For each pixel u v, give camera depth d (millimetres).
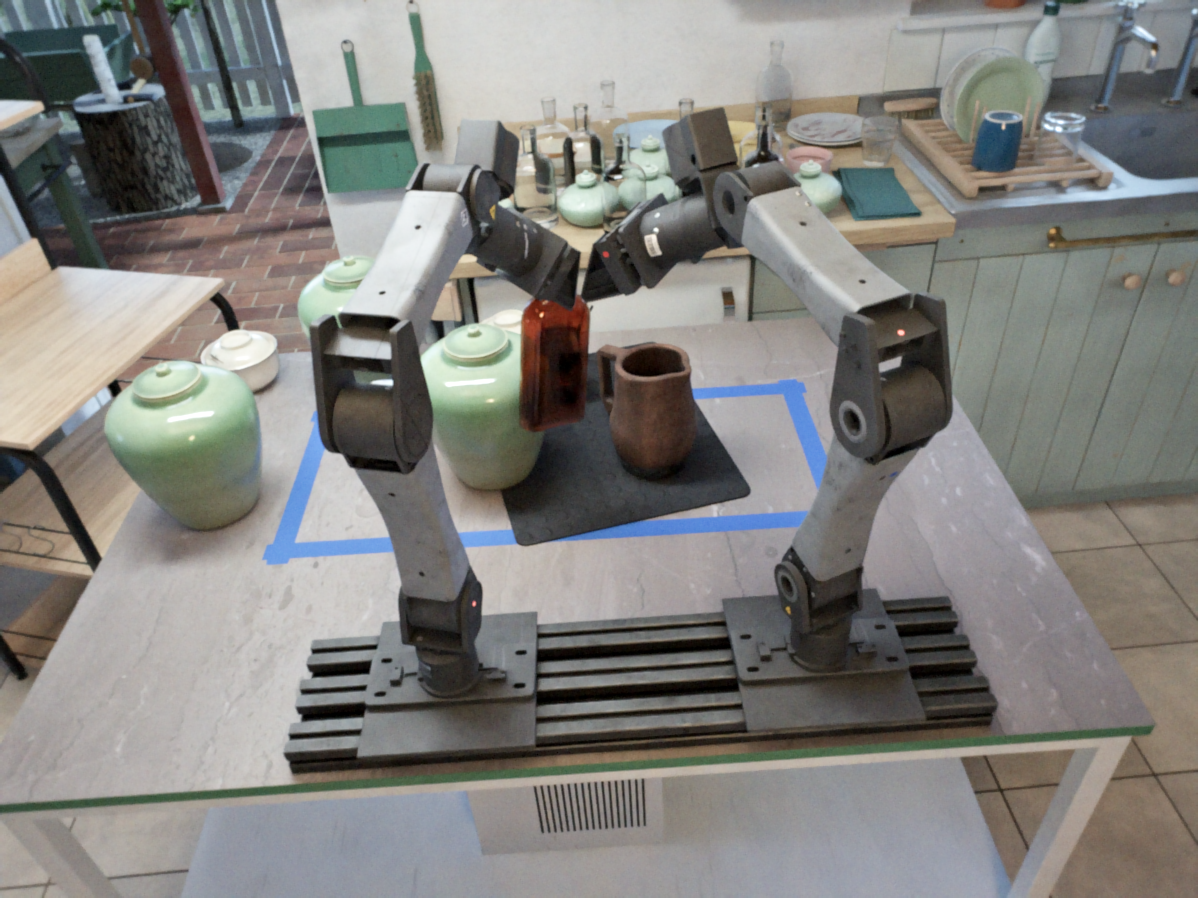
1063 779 1125
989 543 1224
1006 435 2121
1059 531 2284
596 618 1158
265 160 4732
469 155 940
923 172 1887
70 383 1678
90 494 1977
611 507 1318
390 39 2032
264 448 1484
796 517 1285
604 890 1405
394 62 2062
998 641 1095
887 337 727
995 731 998
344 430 762
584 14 2030
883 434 736
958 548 1220
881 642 1032
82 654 1157
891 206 1748
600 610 1168
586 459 1409
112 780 1010
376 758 995
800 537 931
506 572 1231
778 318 1880
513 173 969
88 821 1798
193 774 1011
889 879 1394
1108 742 1029
